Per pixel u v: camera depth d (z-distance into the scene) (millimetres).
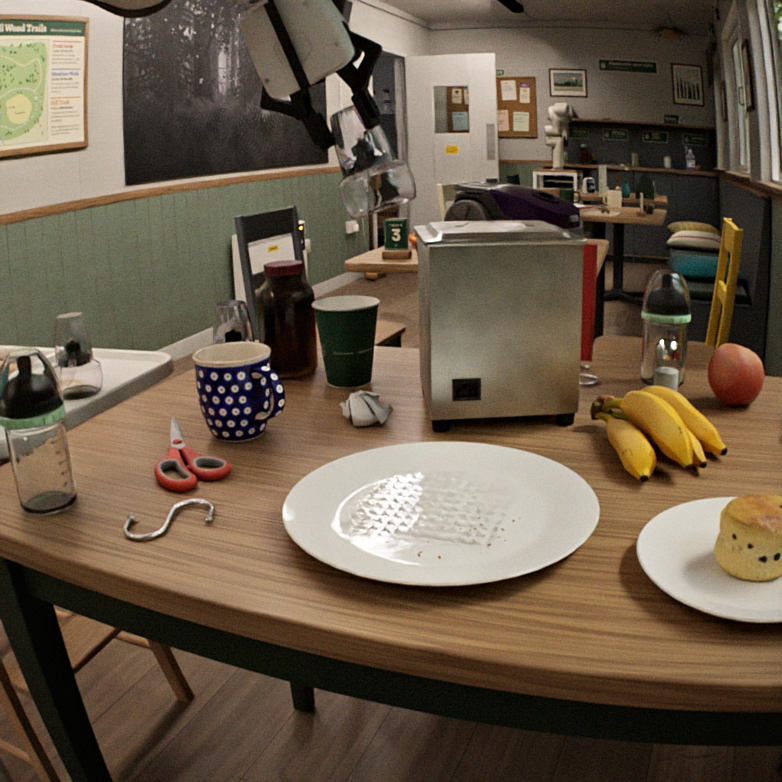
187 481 722
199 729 1377
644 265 6835
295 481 745
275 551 613
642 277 6199
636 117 7061
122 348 3651
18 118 2759
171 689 1500
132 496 714
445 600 537
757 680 406
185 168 3969
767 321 3100
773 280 2924
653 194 4705
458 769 1266
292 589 557
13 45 2618
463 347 828
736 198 4257
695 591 505
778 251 2771
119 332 3619
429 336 827
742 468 721
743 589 500
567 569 568
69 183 3160
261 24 698
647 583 538
